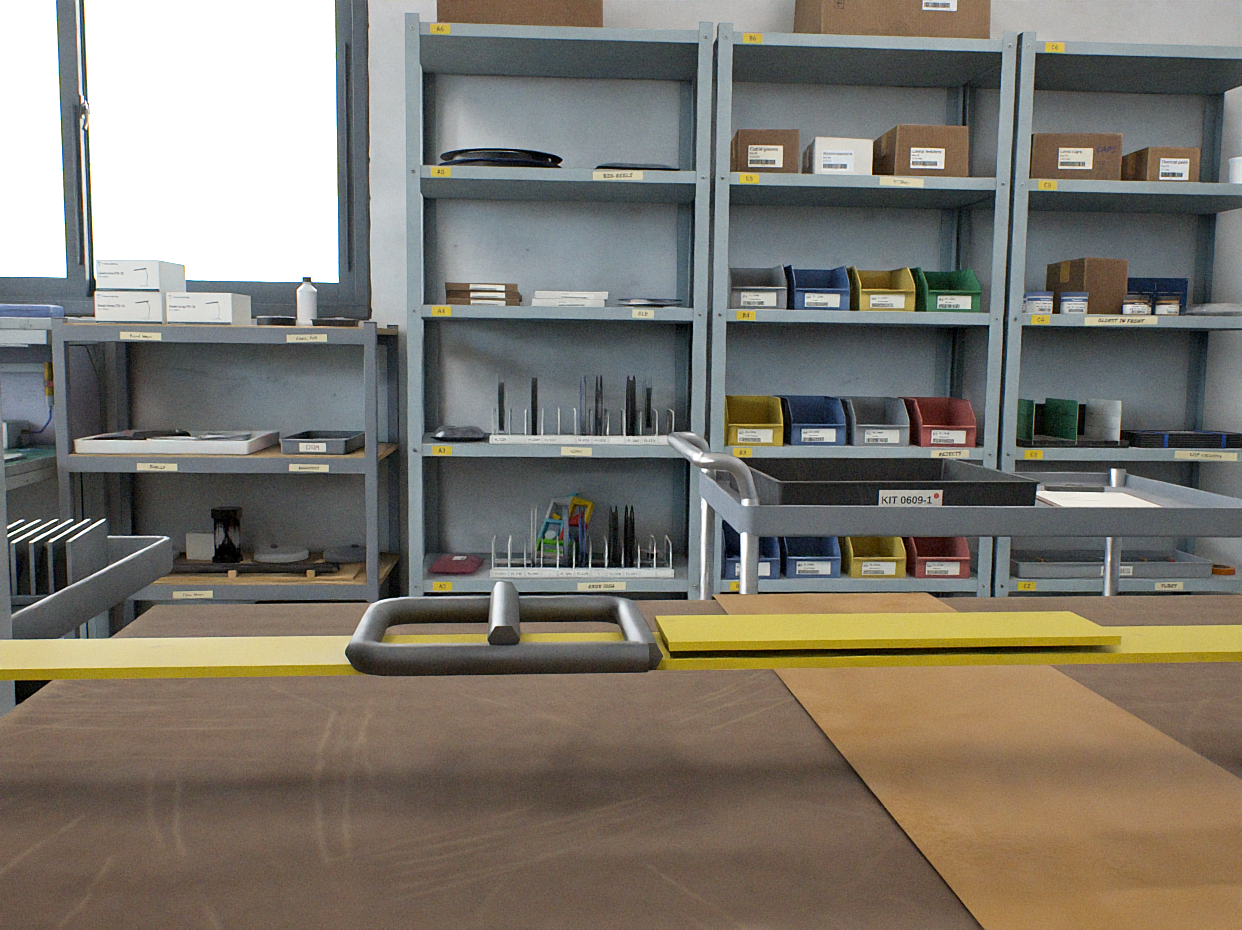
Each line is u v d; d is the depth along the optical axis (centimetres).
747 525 148.7
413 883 11.3
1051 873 11.6
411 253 286.9
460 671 11.5
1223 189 298.2
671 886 11.3
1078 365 344.6
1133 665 19.5
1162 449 305.0
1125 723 16.3
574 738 15.5
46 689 17.4
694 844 12.2
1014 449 302.0
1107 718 16.5
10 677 11.7
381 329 295.7
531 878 11.4
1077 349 344.0
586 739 15.5
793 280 300.7
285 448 291.6
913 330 340.3
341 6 325.1
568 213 330.4
